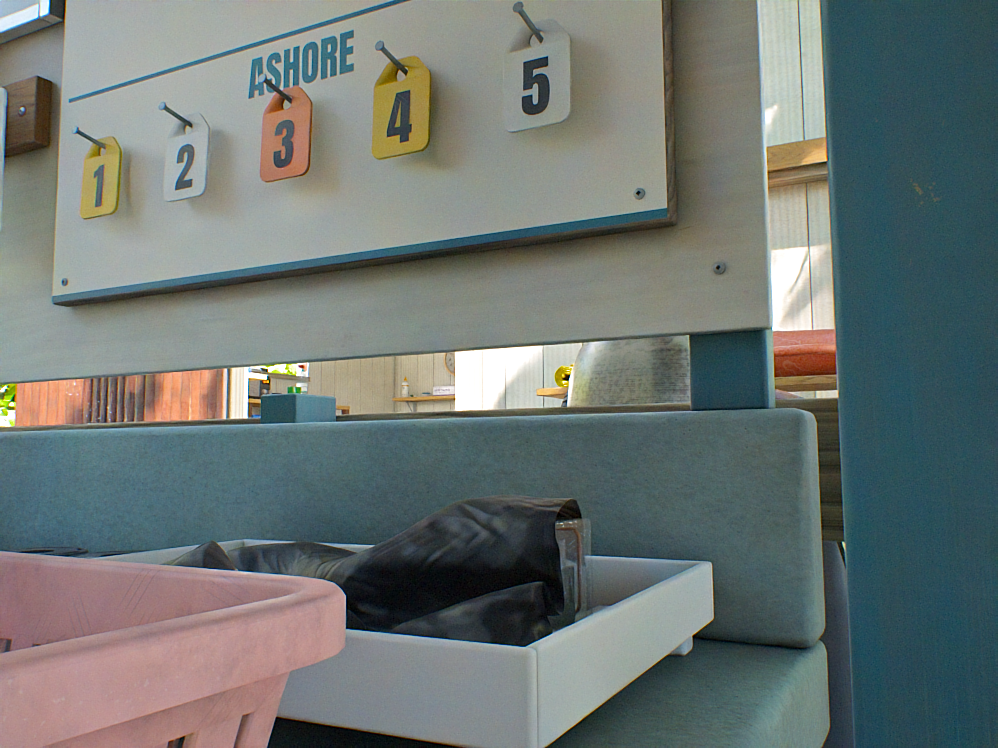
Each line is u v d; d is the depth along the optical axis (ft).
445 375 19.818
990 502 0.702
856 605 0.742
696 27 1.870
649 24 1.855
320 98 2.276
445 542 1.474
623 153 1.857
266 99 2.368
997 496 0.700
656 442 1.798
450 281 2.110
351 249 2.184
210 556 1.432
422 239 2.084
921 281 0.740
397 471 2.096
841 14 0.790
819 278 7.913
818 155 7.725
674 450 1.779
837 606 2.997
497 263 2.052
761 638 1.670
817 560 1.695
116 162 2.562
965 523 0.709
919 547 0.723
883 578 0.734
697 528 1.743
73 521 2.637
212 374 10.877
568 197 1.910
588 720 1.213
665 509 1.777
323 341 2.280
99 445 2.611
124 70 2.661
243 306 2.426
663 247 1.862
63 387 11.494
